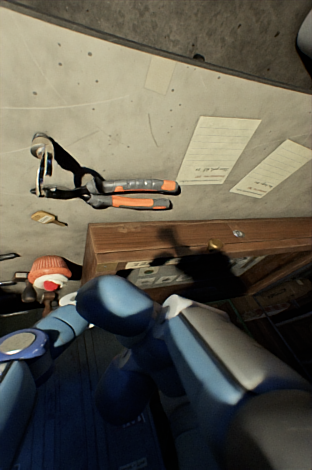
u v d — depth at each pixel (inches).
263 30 32.84
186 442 2.80
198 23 30.37
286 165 16.04
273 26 32.79
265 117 12.32
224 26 31.31
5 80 8.40
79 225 16.35
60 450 52.97
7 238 15.70
